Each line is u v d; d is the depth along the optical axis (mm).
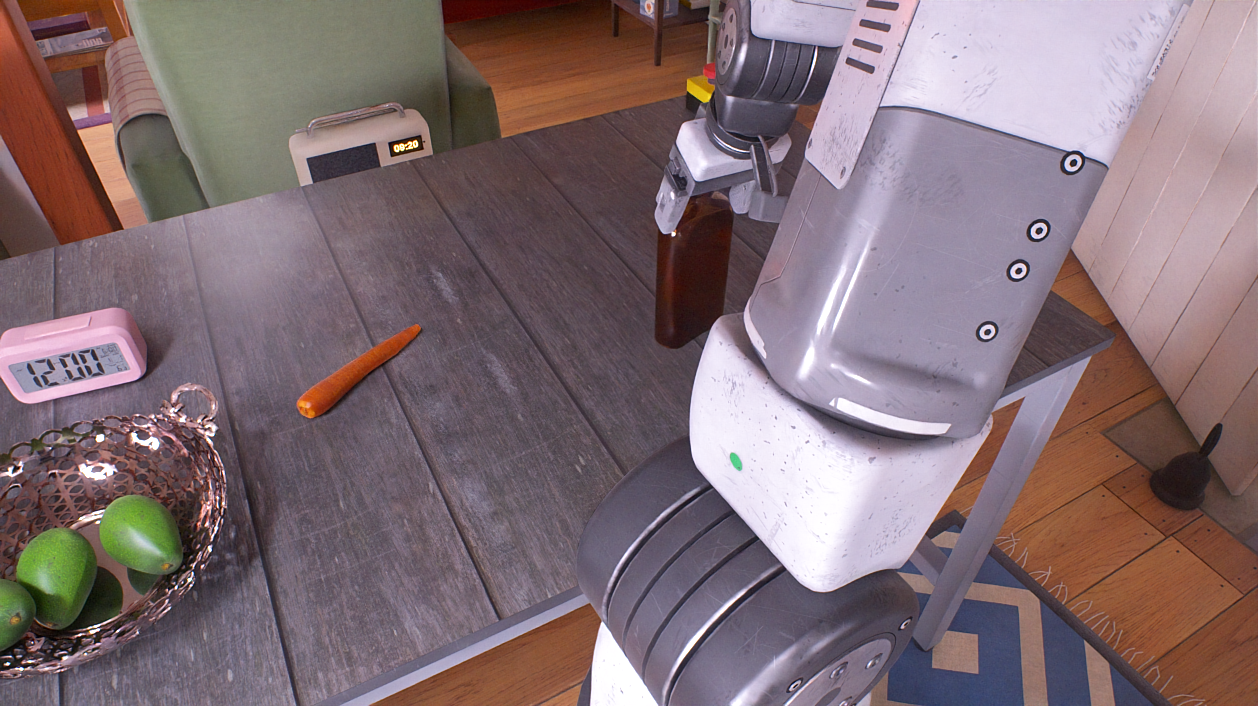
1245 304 1691
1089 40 246
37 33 3290
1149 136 2032
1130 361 2055
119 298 999
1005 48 247
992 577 1577
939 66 250
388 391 879
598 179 1217
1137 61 249
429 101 1816
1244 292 1695
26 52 1500
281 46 1540
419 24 1658
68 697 623
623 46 3588
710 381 347
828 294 285
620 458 810
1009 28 245
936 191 266
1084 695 1399
